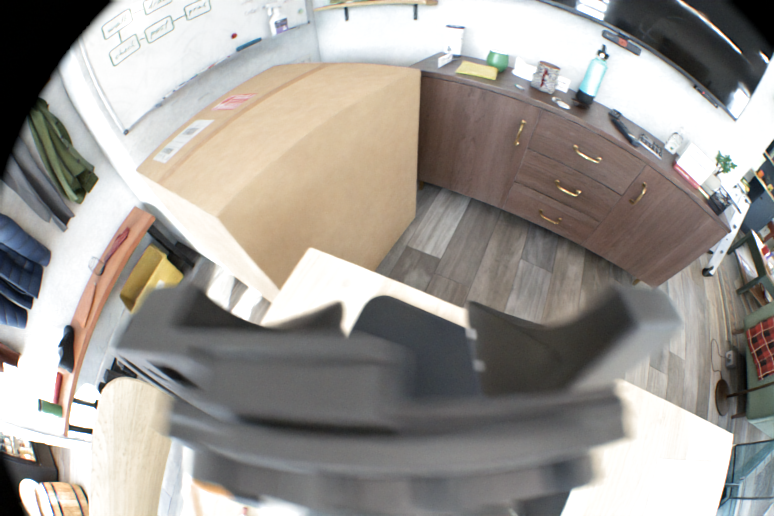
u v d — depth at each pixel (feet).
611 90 2.285
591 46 1.839
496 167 3.315
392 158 2.678
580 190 2.977
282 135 1.494
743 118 0.986
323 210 2.141
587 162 2.568
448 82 2.402
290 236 1.926
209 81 1.896
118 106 0.872
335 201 2.227
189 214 1.615
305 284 1.153
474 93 2.428
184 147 1.568
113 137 1.084
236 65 2.083
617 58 1.781
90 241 1.990
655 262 3.187
